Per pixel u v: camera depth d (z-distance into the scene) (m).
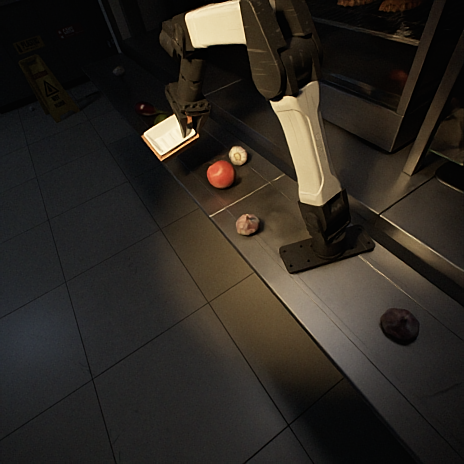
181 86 0.648
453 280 0.526
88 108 3.218
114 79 1.424
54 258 1.863
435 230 0.559
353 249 0.605
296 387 1.209
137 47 1.515
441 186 0.626
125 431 1.196
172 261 1.714
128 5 1.549
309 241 0.634
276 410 1.167
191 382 1.279
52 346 1.480
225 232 0.701
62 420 1.255
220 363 1.312
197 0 1.272
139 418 1.218
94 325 1.521
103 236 1.926
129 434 1.187
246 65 1.015
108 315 1.547
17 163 2.682
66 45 3.347
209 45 0.505
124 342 1.439
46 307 1.635
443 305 0.521
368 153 0.728
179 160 0.917
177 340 1.408
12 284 1.776
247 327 1.399
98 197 2.196
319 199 0.496
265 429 1.133
